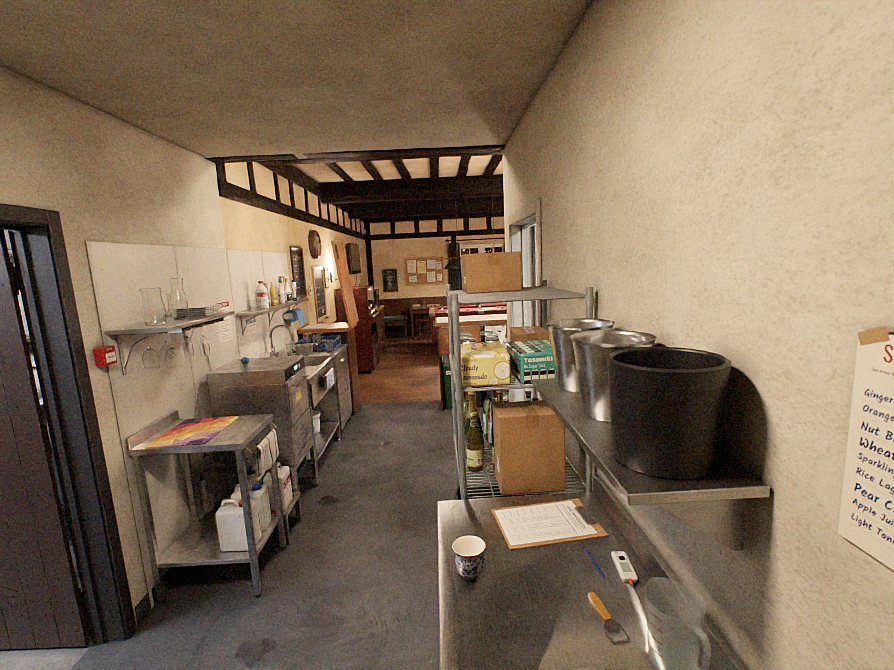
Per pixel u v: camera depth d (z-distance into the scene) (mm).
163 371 2666
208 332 3212
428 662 2038
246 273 3912
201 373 3089
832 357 657
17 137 1802
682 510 852
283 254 4899
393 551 2835
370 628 2244
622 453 882
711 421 802
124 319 2357
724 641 939
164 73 1885
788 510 758
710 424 802
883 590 598
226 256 3552
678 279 1063
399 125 2755
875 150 578
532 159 2498
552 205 2135
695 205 978
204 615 2383
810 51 667
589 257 1664
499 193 6764
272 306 4170
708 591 1007
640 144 1217
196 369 3028
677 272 1065
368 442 4595
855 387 615
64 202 2016
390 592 2483
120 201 2380
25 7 1384
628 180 1302
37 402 2010
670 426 802
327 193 6690
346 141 3051
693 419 792
